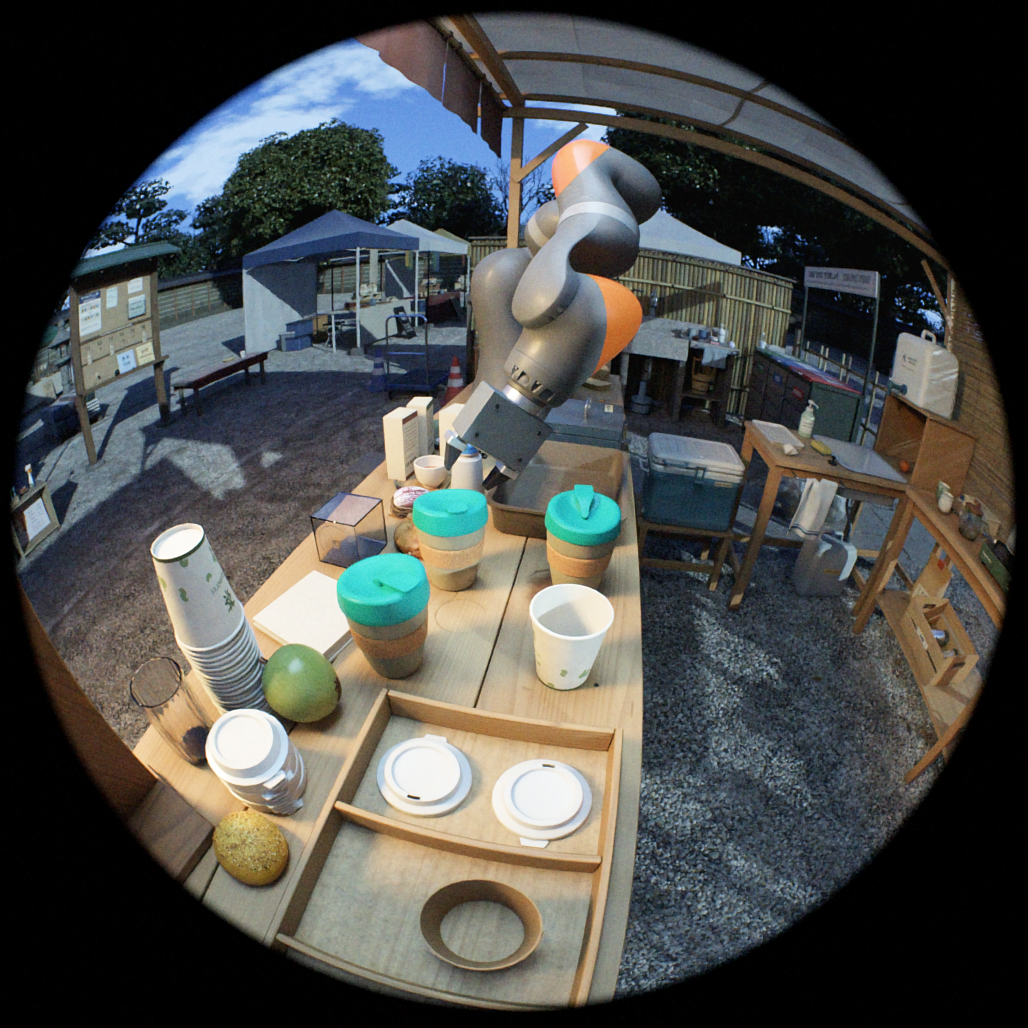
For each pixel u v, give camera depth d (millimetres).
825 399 2478
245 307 6559
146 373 7727
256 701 376
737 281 3795
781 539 2055
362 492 829
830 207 10789
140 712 1113
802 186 12335
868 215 1174
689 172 13232
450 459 631
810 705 1331
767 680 1469
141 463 3074
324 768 351
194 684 405
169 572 290
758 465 3321
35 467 3143
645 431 3808
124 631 1443
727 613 1823
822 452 1552
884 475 1426
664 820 1023
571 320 533
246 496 2600
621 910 239
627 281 4064
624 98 1193
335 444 3353
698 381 3989
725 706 1389
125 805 212
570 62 930
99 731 192
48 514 2032
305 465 3005
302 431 3615
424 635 451
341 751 372
